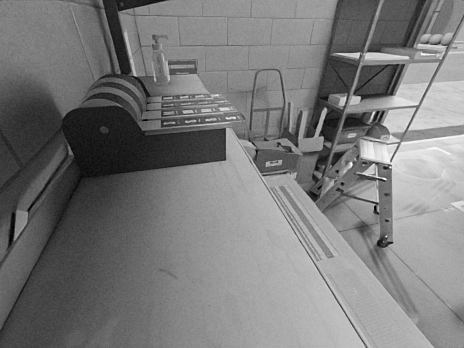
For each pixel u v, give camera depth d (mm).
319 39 2058
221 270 196
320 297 177
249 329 158
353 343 152
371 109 2087
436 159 3103
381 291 673
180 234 229
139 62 1551
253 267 199
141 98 362
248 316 165
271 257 207
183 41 1797
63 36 451
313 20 1954
